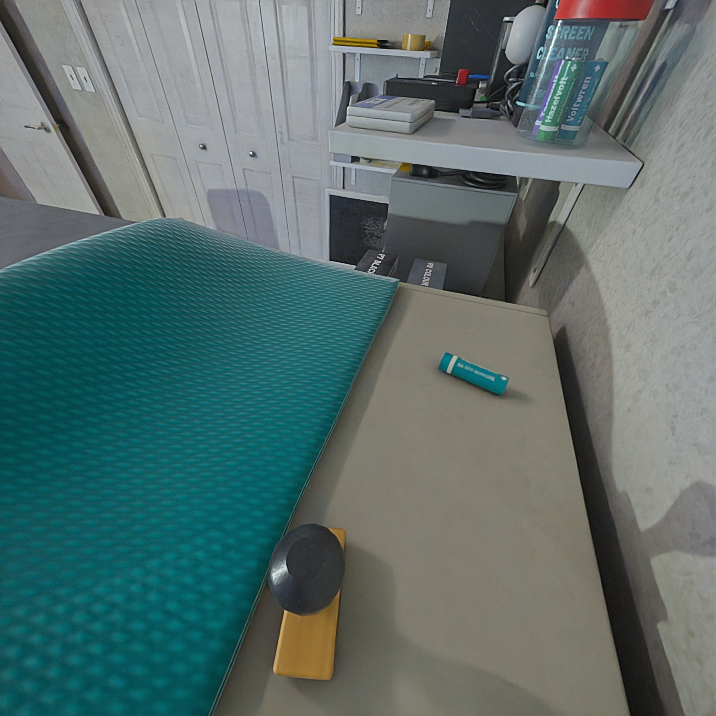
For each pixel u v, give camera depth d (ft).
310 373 0.756
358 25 5.163
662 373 0.589
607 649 0.460
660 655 0.473
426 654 0.446
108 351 0.697
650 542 0.529
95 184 8.741
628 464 0.617
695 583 0.446
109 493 0.556
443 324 0.966
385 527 0.556
